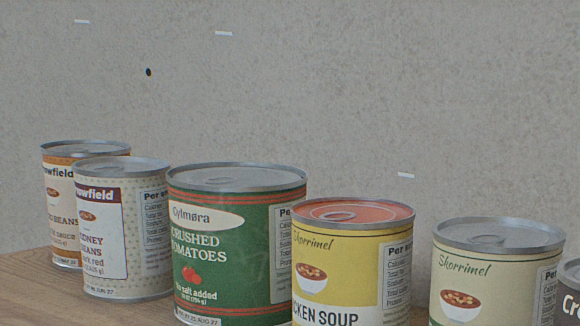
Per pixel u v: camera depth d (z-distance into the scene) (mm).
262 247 662
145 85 889
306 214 608
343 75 741
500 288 546
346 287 593
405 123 718
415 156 721
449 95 686
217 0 800
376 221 597
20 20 980
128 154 808
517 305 552
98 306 729
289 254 680
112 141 837
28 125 1027
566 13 613
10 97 1033
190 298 681
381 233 585
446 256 556
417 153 719
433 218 727
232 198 642
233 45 804
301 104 776
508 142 667
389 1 694
